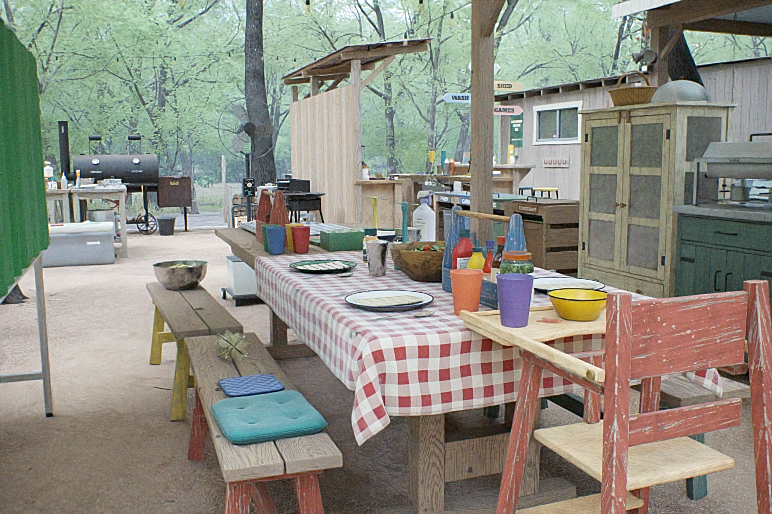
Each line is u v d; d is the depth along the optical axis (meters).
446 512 2.252
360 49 8.679
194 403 2.811
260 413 1.969
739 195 3.962
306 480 1.950
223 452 1.801
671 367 1.372
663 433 1.385
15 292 6.024
